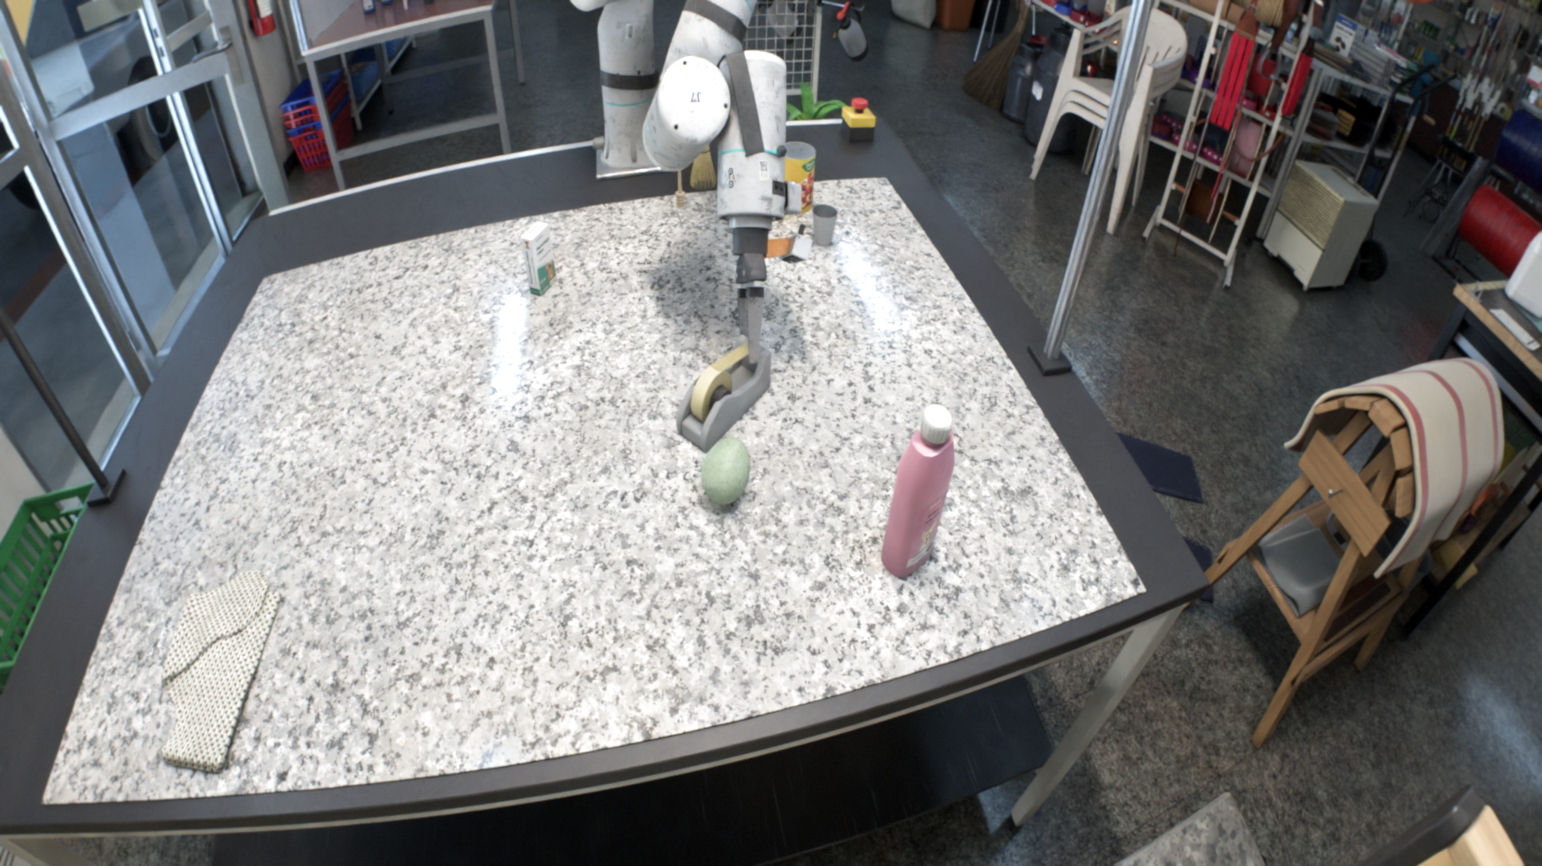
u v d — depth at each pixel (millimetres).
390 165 3248
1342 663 1513
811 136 1552
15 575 1165
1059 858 1235
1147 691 1485
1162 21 2816
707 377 840
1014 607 727
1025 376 1000
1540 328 1195
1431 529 1006
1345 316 2831
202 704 551
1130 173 2870
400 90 4122
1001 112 4038
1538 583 1686
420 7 2852
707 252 1173
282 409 873
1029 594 739
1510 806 1167
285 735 563
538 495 798
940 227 1290
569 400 910
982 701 1226
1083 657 1549
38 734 493
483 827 1015
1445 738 1328
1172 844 371
